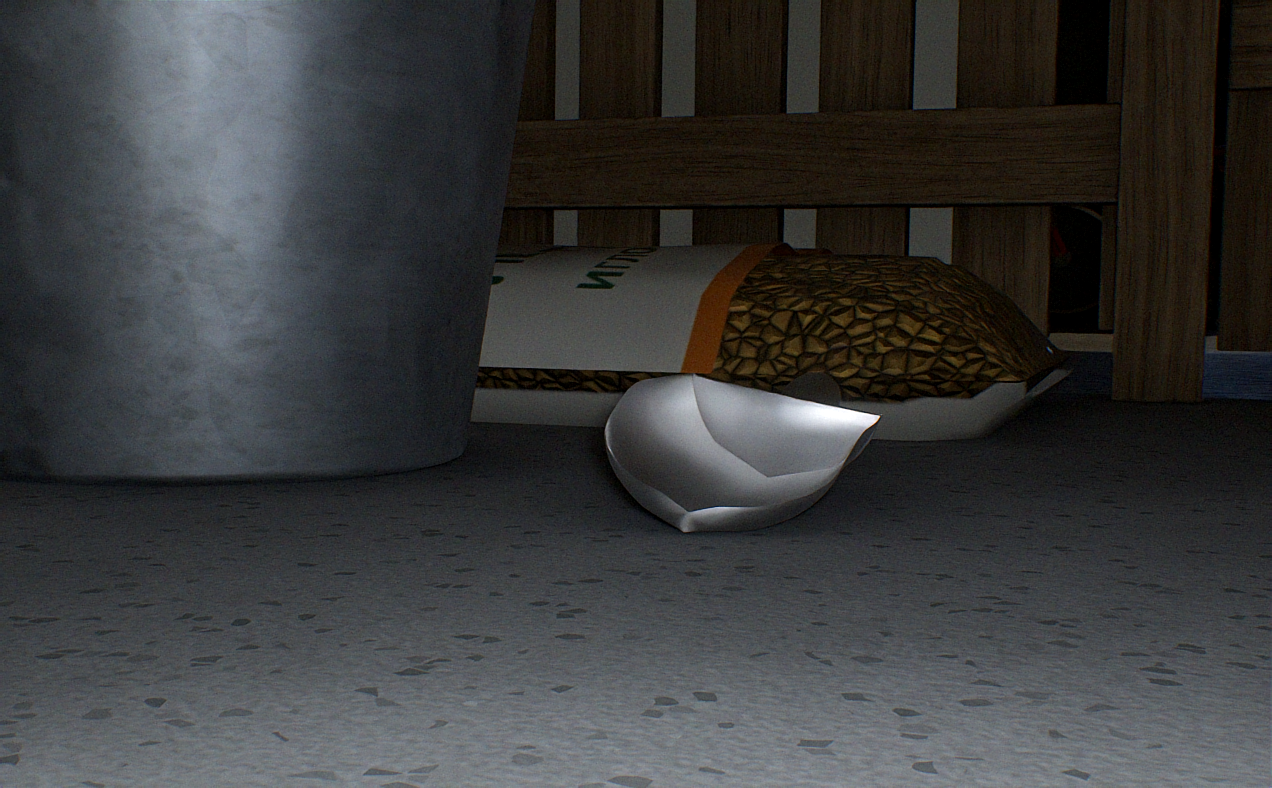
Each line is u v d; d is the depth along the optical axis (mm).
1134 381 1069
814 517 477
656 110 1248
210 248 512
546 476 575
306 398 536
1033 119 1102
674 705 254
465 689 263
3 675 268
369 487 535
